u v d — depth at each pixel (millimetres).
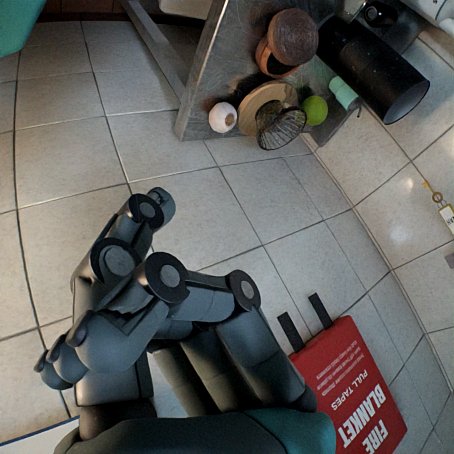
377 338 483
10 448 187
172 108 597
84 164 433
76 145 446
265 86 417
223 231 474
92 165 439
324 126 643
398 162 519
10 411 219
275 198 568
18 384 240
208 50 332
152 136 527
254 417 51
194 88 392
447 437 411
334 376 365
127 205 86
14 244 321
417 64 408
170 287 56
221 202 506
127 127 514
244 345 69
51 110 463
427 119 433
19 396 234
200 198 492
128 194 438
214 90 409
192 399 84
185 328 78
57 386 56
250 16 301
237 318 71
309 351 374
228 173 552
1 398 222
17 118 421
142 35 601
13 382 239
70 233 366
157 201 102
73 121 470
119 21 764
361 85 343
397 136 502
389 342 489
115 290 51
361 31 319
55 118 457
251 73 408
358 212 649
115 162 460
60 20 657
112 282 63
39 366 55
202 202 489
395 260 585
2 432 202
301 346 392
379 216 598
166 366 87
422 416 421
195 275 67
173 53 538
